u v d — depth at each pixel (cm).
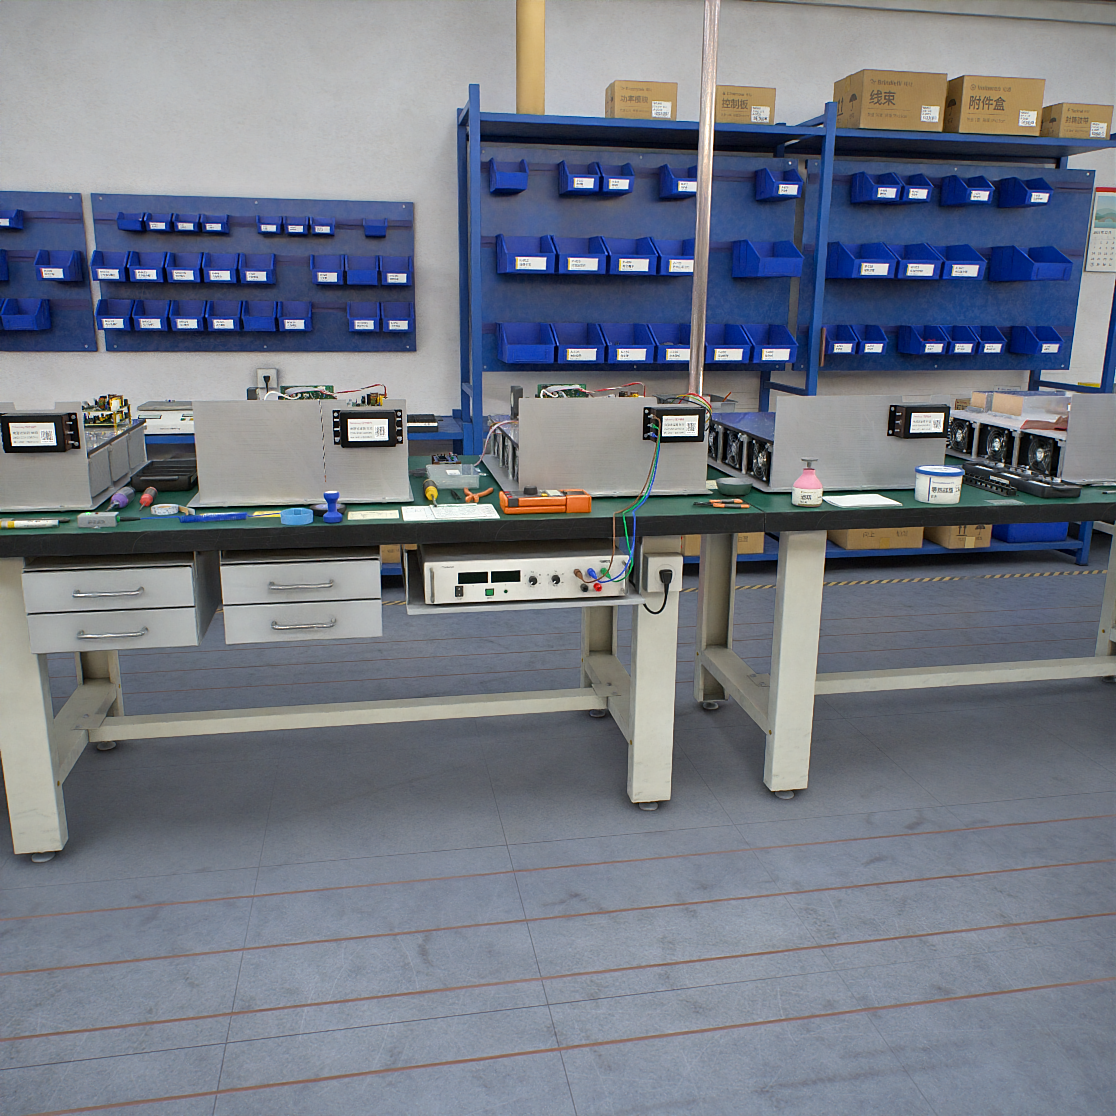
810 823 249.7
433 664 354.6
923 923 210.1
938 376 526.1
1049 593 449.3
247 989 187.9
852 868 230.2
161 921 208.0
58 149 426.1
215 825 245.7
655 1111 160.8
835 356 475.0
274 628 206.3
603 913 212.3
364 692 328.9
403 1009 183.1
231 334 454.8
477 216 404.1
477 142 397.2
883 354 479.2
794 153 477.5
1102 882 225.7
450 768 276.7
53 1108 160.1
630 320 452.9
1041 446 272.9
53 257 432.7
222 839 239.5
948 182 457.4
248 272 429.4
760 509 225.1
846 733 301.8
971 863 232.7
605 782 269.7
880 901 217.6
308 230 448.6
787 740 257.2
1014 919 211.8
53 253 432.3
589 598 223.2
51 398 449.5
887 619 410.2
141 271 421.7
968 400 501.1
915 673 295.3
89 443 225.8
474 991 188.1
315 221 448.5
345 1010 182.7
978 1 478.3
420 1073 168.1
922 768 279.8
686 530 219.5
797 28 469.9
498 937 204.0
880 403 243.6
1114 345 470.7
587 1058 171.8
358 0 433.3
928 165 460.7
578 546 228.7
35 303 435.7
